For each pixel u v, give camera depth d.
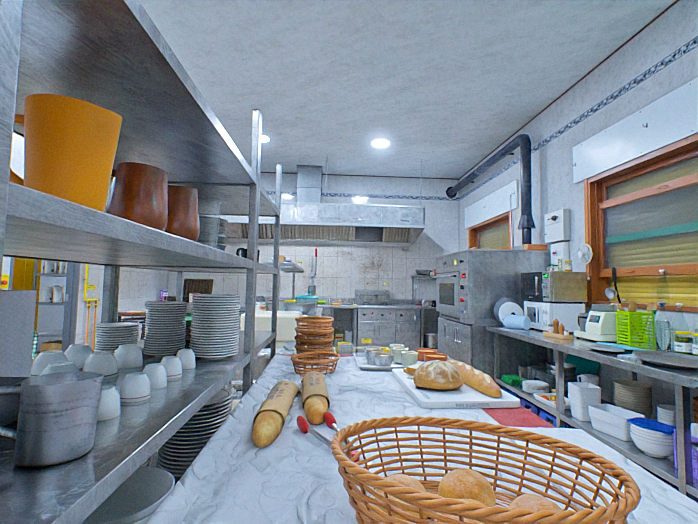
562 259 3.593
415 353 1.551
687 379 1.744
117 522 0.686
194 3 2.795
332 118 4.674
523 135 4.420
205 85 3.951
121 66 0.685
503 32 3.046
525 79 3.722
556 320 3.121
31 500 0.443
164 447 1.176
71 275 4.314
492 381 1.138
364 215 5.940
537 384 3.376
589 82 3.572
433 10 2.819
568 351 2.610
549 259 4.156
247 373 1.408
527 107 4.295
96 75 0.717
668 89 2.728
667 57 2.742
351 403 1.092
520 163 4.422
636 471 0.691
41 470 0.513
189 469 0.669
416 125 4.829
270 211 2.022
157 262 1.221
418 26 2.995
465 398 1.093
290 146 5.647
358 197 7.019
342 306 6.088
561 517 0.392
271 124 4.883
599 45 3.184
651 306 2.659
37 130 0.591
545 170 4.274
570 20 2.896
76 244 0.666
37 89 0.774
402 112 4.477
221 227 1.877
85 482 0.484
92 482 0.485
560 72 3.591
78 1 0.528
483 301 4.034
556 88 3.878
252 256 1.437
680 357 2.149
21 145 3.503
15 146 3.437
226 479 0.654
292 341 3.057
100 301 4.771
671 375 1.825
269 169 6.798
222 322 1.261
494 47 3.238
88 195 0.623
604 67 3.379
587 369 3.441
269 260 6.853
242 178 1.399
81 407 0.551
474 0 2.713
